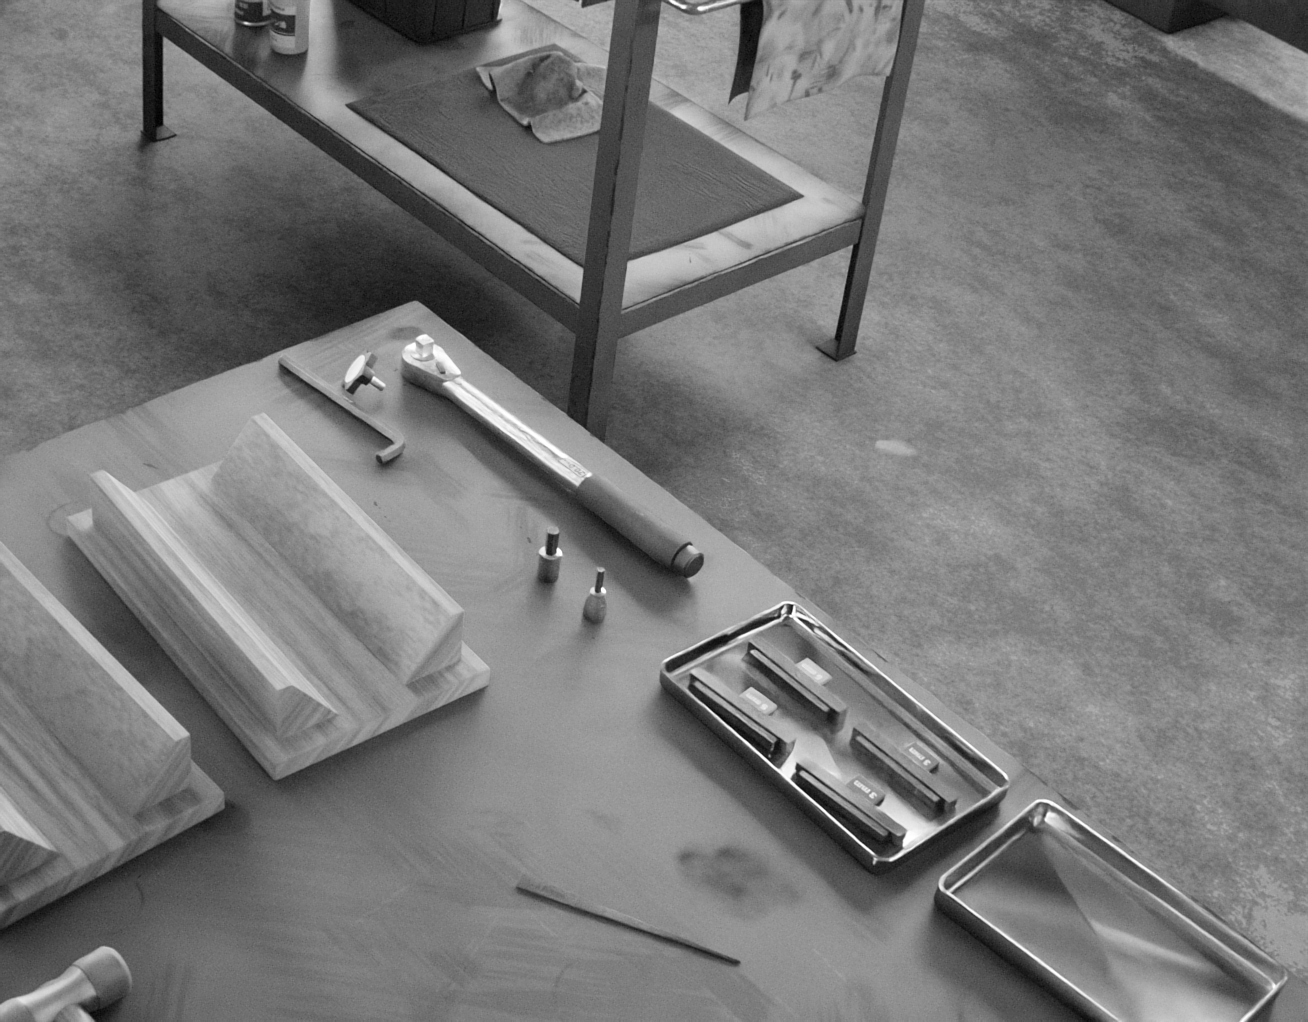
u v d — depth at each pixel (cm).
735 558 186.5
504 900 151.9
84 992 136.4
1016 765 169.6
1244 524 306.8
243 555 175.9
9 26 388.2
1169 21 447.4
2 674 160.6
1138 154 399.8
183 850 151.6
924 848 159.9
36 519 179.0
